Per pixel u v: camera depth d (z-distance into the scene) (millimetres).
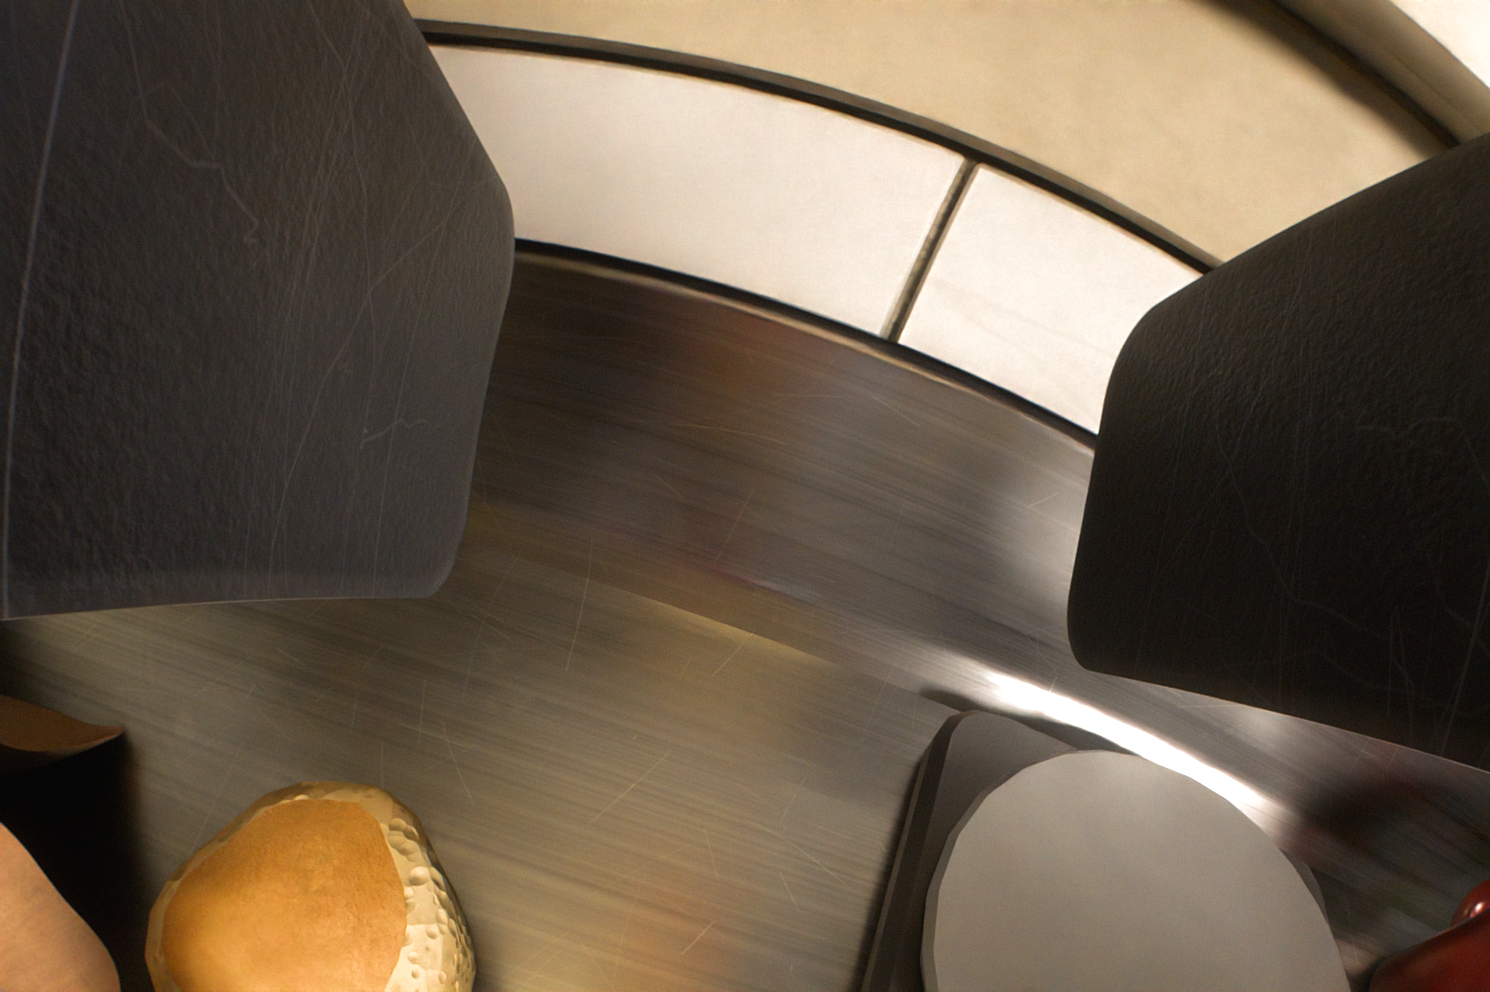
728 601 210
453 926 120
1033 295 132
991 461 169
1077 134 92
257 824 102
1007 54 78
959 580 204
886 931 175
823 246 125
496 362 143
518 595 186
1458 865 284
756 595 211
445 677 167
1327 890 280
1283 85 73
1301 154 85
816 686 216
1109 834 197
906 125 101
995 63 80
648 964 162
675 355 146
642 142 98
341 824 109
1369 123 75
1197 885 203
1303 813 272
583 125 91
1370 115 73
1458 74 52
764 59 79
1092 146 94
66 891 97
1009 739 214
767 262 128
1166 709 238
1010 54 78
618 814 174
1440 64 52
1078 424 161
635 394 156
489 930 149
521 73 76
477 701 168
